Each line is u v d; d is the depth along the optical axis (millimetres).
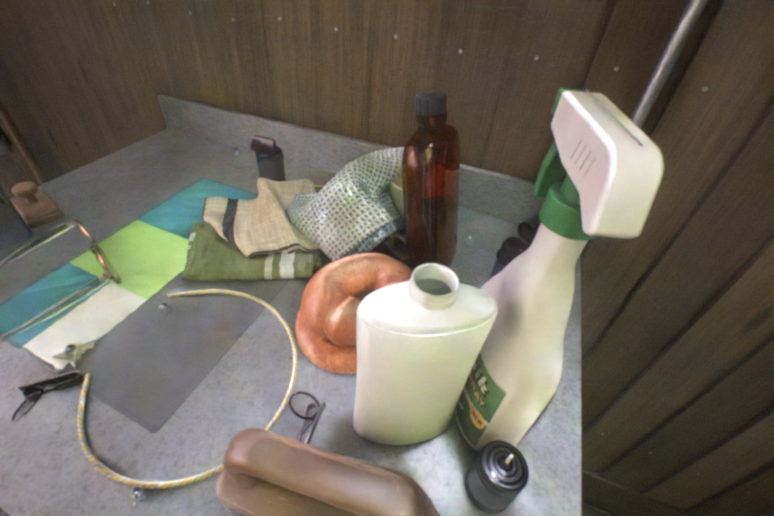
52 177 1248
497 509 267
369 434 303
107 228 512
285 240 466
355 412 298
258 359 366
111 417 315
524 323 231
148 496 272
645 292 601
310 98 661
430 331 210
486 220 570
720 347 606
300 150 661
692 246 532
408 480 258
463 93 545
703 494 830
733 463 736
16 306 399
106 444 298
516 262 242
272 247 460
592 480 960
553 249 212
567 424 330
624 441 835
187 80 755
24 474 278
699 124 449
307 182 594
